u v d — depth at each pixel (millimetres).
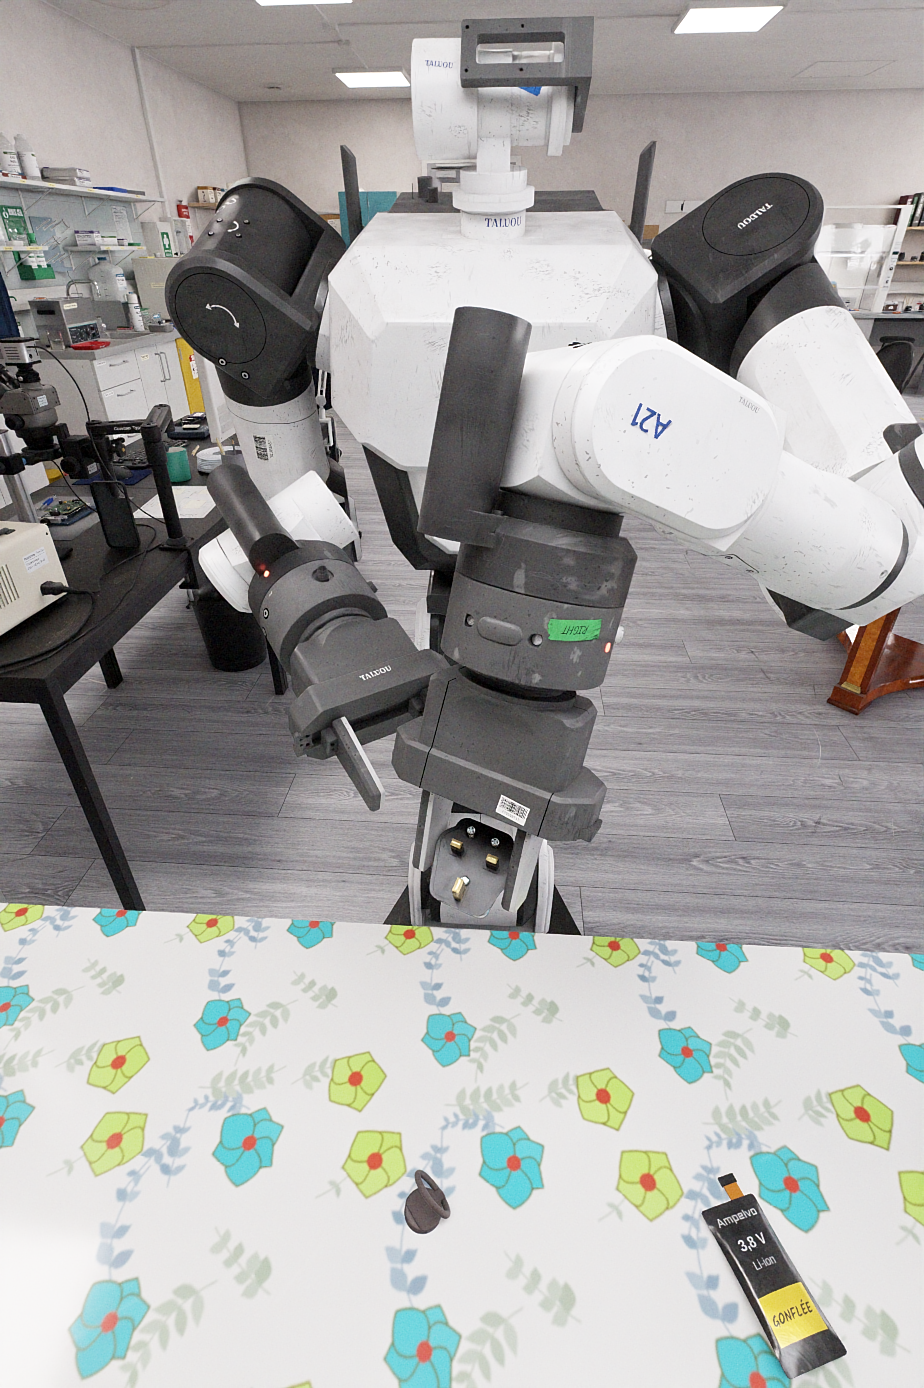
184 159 5883
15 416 1676
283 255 583
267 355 590
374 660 469
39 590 1365
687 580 3320
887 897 1701
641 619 2975
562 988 607
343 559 517
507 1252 448
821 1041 566
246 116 6980
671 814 1953
